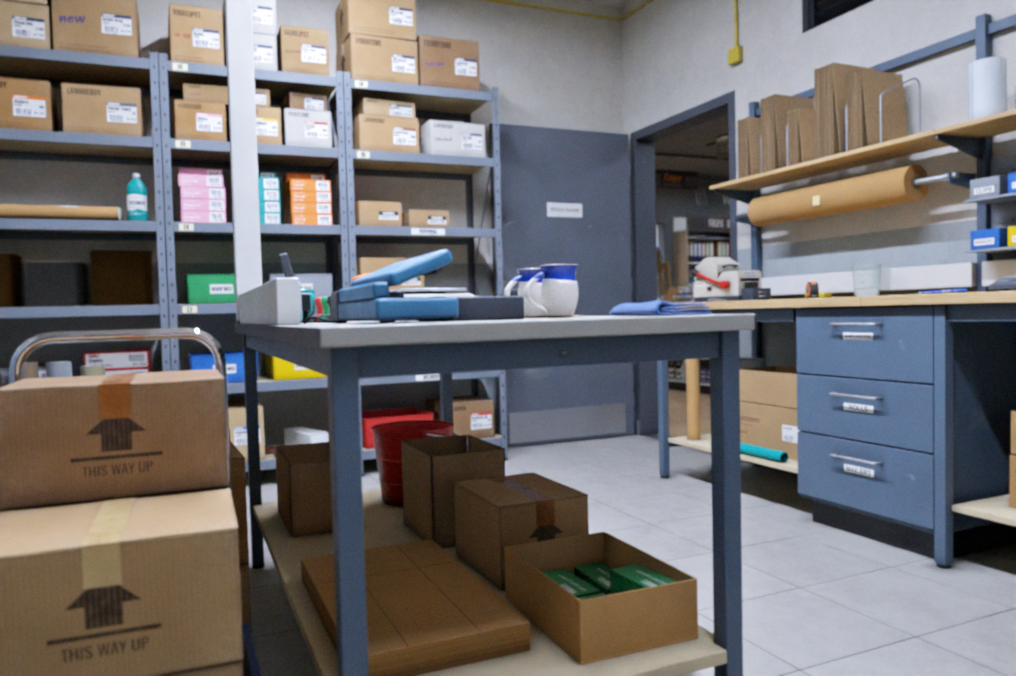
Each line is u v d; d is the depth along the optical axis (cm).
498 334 119.0
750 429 347.1
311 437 406.4
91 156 396.1
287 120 394.1
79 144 371.3
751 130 373.2
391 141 416.2
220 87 383.3
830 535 283.8
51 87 388.9
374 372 114.1
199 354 414.2
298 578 187.1
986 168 289.0
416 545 193.4
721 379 139.9
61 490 126.6
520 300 144.6
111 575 104.0
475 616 146.9
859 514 281.6
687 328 133.5
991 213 290.2
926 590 226.7
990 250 274.2
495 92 436.9
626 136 514.7
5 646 99.4
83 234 395.5
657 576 153.9
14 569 99.6
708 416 604.8
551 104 505.3
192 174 391.5
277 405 439.3
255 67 388.7
